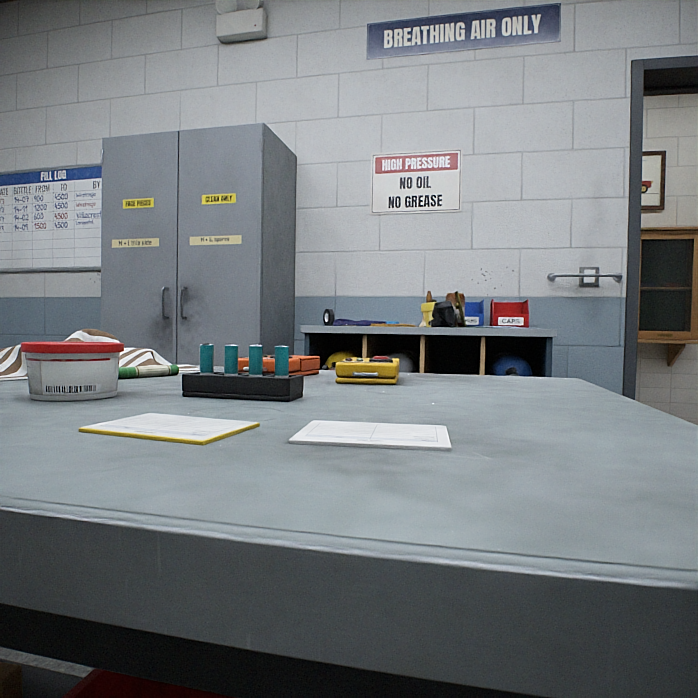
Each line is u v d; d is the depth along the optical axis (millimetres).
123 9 2748
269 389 507
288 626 171
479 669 157
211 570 177
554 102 2274
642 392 3820
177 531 180
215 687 231
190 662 234
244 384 513
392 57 2428
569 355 2295
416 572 161
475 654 158
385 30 2427
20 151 2931
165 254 2244
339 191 2509
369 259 2487
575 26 2241
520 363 1829
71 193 2846
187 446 303
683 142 3697
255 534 177
